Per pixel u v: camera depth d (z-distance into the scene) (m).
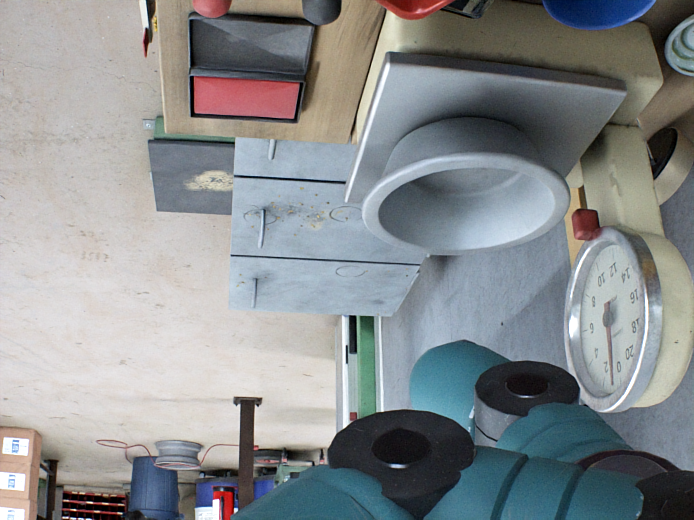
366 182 0.734
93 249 3.214
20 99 2.229
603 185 0.683
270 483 8.074
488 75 0.587
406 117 0.637
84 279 3.506
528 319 1.432
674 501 0.125
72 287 3.593
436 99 0.614
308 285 1.942
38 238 3.107
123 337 4.260
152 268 3.402
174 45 0.697
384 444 0.147
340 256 1.788
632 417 1.017
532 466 0.139
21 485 6.403
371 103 0.631
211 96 0.749
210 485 8.253
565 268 1.277
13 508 6.314
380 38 0.675
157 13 0.656
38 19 1.909
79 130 2.402
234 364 4.725
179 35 0.684
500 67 0.591
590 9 0.565
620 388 0.596
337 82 0.756
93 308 3.847
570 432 0.201
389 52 0.580
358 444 0.148
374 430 0.152
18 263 3.333
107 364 4.737
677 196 0.933
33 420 6.291
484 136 0.609
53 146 2.480
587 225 0.667
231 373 4.903
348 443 0.149
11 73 2.110
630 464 0.180
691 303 0.577
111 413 5.961
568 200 0.642
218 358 4.612
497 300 1.611
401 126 0.649
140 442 7.024
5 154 2.509
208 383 5.121
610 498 0.127
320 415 5.973
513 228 0.711
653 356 0.569
